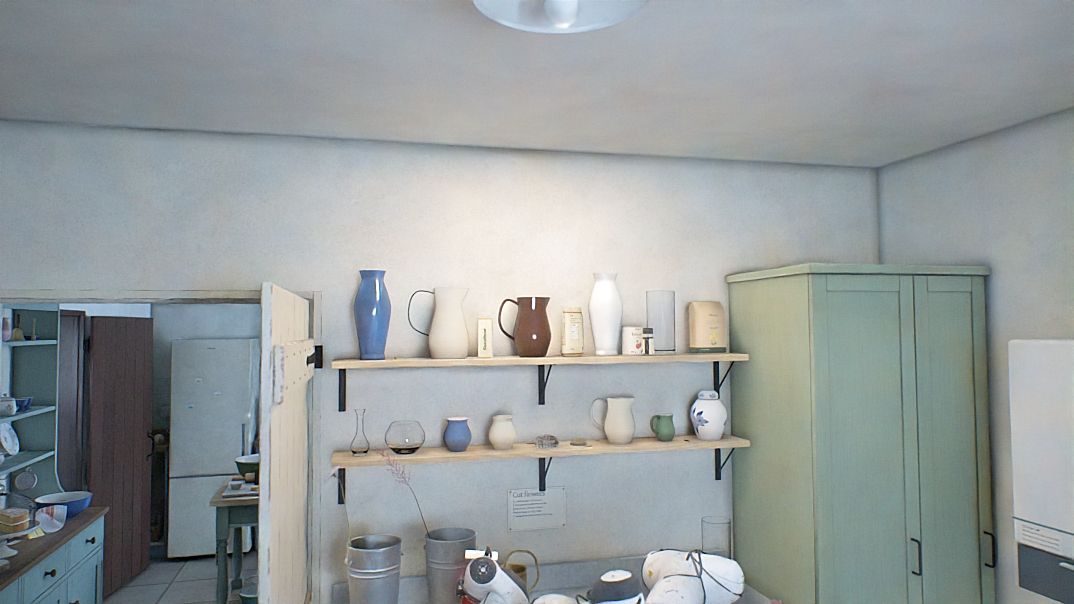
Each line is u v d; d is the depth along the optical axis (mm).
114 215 2429
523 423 2741
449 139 2640
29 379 3809
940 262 2835
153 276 2450
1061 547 2024
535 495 2738
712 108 2287
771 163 3053
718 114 2353
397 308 2645
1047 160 2399
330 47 1770
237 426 5968
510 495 2715
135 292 2435
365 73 1952
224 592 4215
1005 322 2551
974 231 2680
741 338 2872
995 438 2589
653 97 2174
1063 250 2344
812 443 2429
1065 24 1665
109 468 5082
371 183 2642
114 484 5152
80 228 2403
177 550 5818
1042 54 1850
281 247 2556
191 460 5872
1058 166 2362
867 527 2453
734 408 2923
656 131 2552
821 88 2102
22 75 1948
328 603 2542
